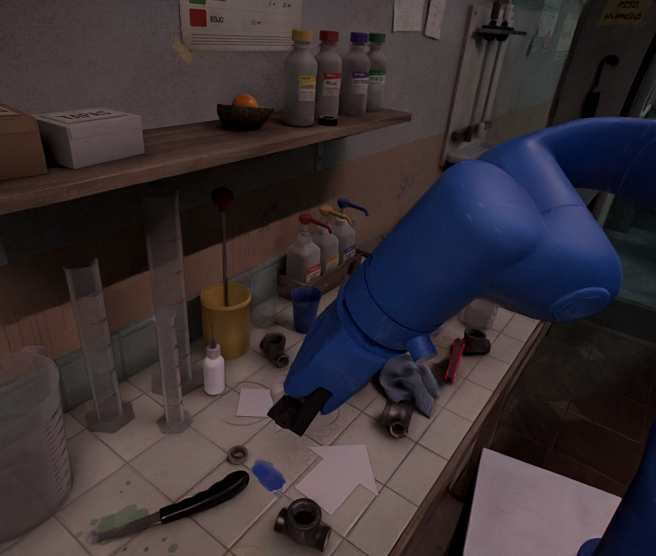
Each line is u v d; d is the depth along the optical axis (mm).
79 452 738
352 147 1268
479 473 842
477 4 1583
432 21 1370
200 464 736
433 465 769
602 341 2722
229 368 934
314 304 1014
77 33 635
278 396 487
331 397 400
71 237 722
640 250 3958
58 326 756
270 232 1107
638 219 4648
